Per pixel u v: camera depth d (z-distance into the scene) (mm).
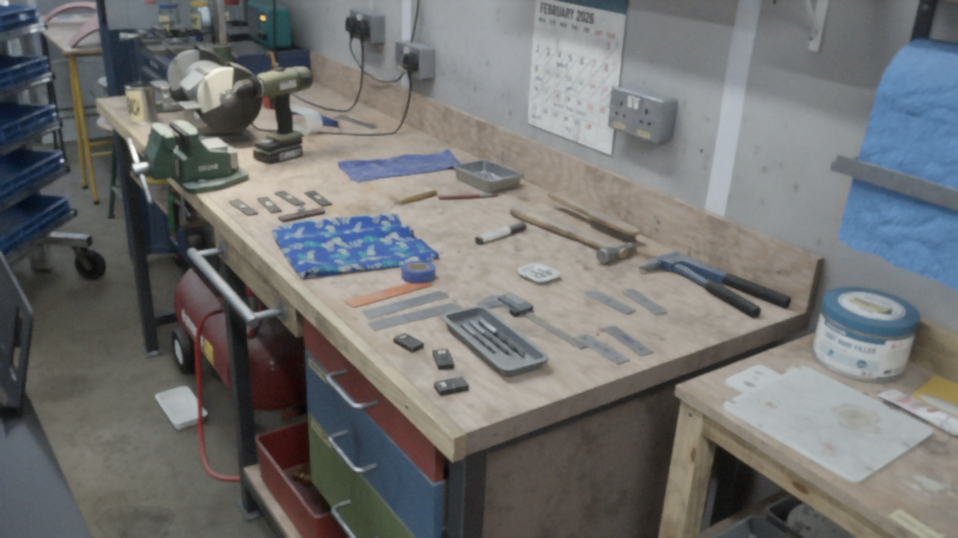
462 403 1185
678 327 1419
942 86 1060
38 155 3354
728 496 1656
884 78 1118
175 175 1917
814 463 1090
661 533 1365
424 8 2370
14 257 3065
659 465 1537
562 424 1276
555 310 1458
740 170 1575
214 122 2169
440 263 1620
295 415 2717
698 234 1666
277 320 2481
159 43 2555
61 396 2759
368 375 1304
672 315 1459
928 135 1075
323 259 1590
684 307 1489
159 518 2256
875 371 1272
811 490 1103
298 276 1541
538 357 1285
